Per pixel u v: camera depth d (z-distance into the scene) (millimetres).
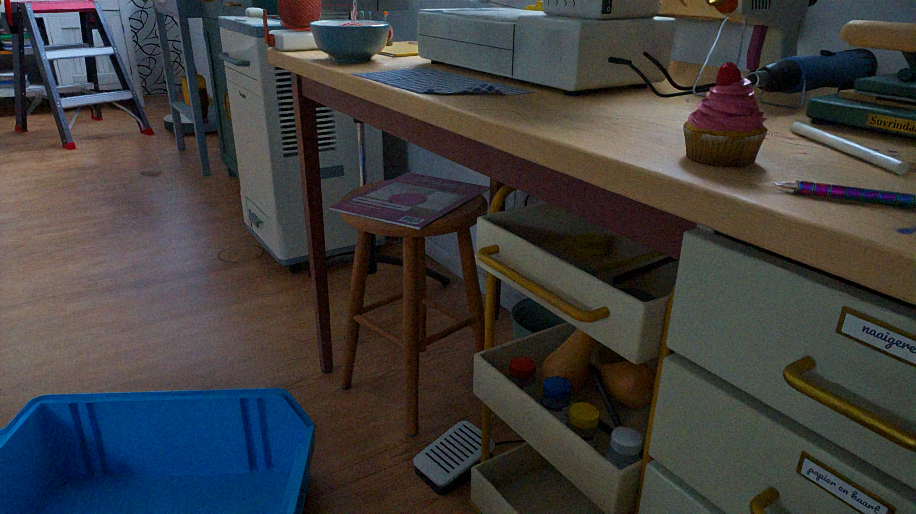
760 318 483
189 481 1217
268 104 1785
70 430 1180
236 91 1985
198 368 1565
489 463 1057
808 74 760
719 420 537
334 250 2057
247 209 2193
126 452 1206
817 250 420
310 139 1323
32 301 1864
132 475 1226
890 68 910
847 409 405
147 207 2600
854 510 453
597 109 753
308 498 1187
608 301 687
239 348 1650
